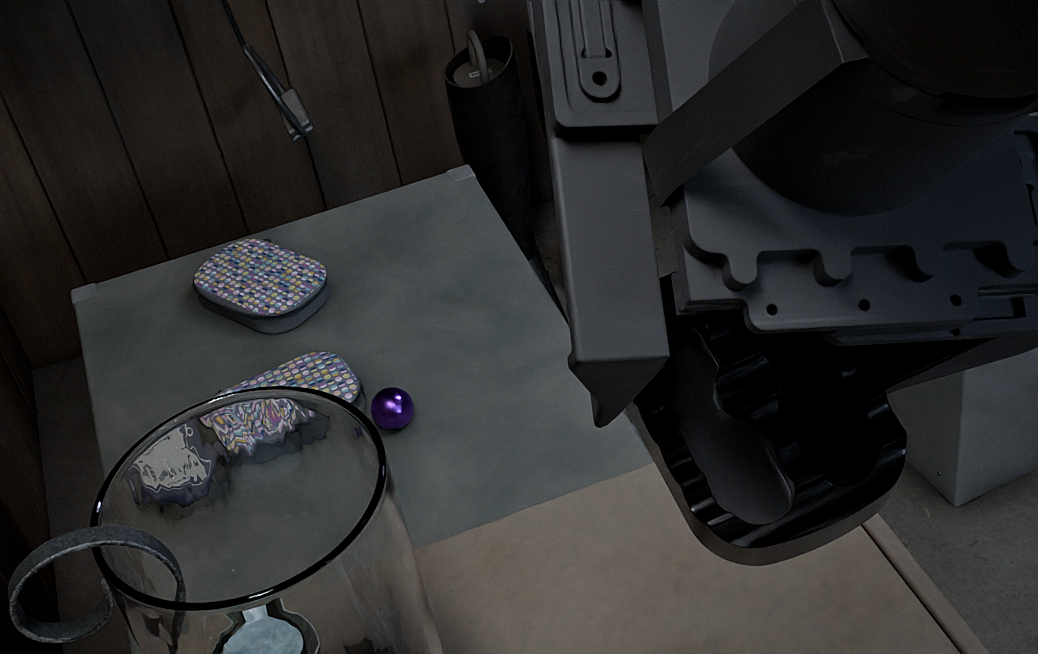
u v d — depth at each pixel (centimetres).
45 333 241.6
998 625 175.8
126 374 153.5
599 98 30.8
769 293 28.9
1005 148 30.1
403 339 150.7
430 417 140.6
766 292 28.8
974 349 32.3
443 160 247.5
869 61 23.9
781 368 36.7
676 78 29.3
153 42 218.2
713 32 29.7
